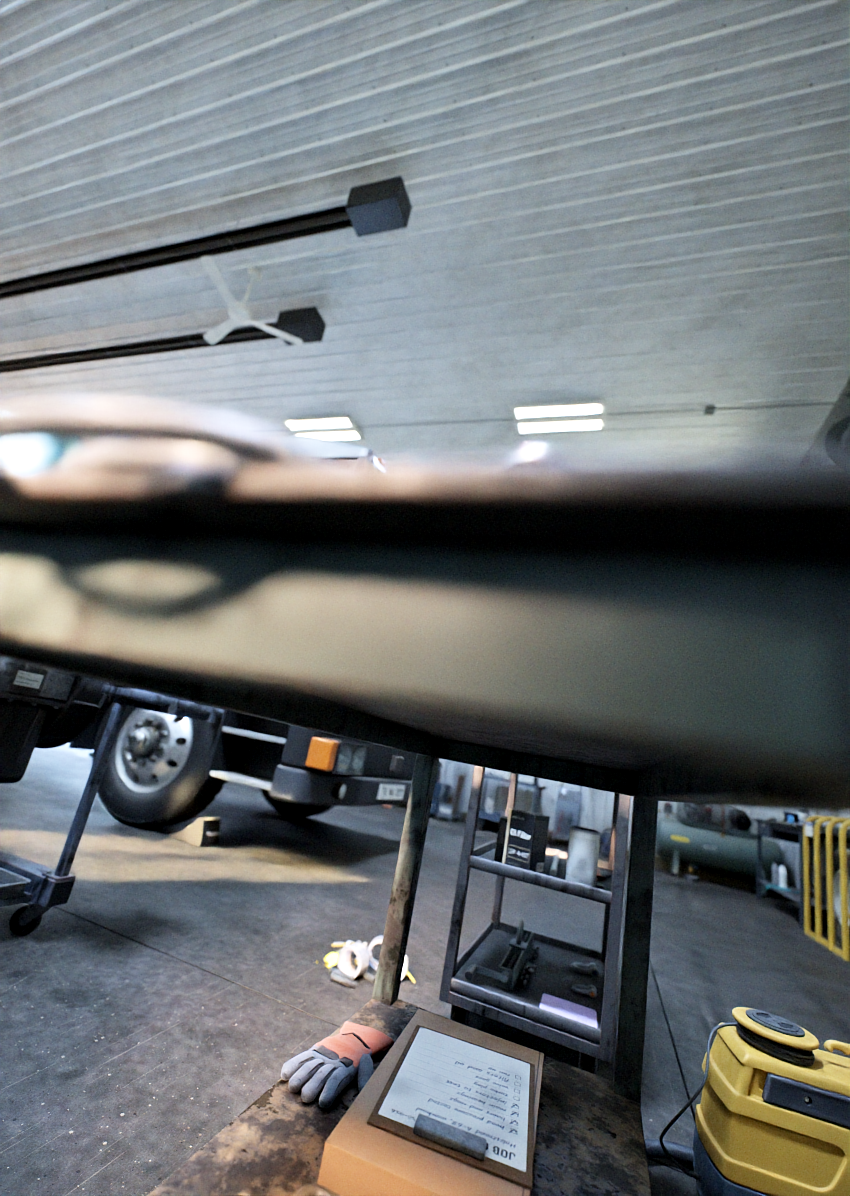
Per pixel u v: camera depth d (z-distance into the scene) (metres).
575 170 4.350
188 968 1.704
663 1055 1.759
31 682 1.725
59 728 1.856
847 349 5.442
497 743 1.095
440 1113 0.776
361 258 5.505
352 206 4.580
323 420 8.223
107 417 0.147
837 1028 2.347
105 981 1.527
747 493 0.109
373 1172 0.658
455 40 3.712
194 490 0.163
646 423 7.068
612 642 0.132
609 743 0.144
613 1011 1.404
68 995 1.420
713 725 0.119
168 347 7.046
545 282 5.370
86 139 4.871
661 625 0.130
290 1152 0.719
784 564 0.125
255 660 0.165
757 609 0.124
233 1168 0.675
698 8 3.345
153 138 4.746
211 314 6.679
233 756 3.526
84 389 8.885
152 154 4.888
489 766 1.303
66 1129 0.986
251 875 2.914
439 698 0.142
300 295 6.110
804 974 3.157
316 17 3.740
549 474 0.125
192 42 4.016
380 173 4.665
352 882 3.198
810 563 0.124
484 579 0.149
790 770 0.123
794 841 5.596
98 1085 1.113
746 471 0.110
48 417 0.148
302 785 3.118
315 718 0.798
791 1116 1.029
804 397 6.134
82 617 0.196
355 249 5.423
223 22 3.866
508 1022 1.472
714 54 3.532
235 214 5.301
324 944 2.134
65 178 5.283
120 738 3.777
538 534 0.142
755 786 0.265
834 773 0.113
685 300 5.245
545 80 3.824
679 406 6.657
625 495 0.118
